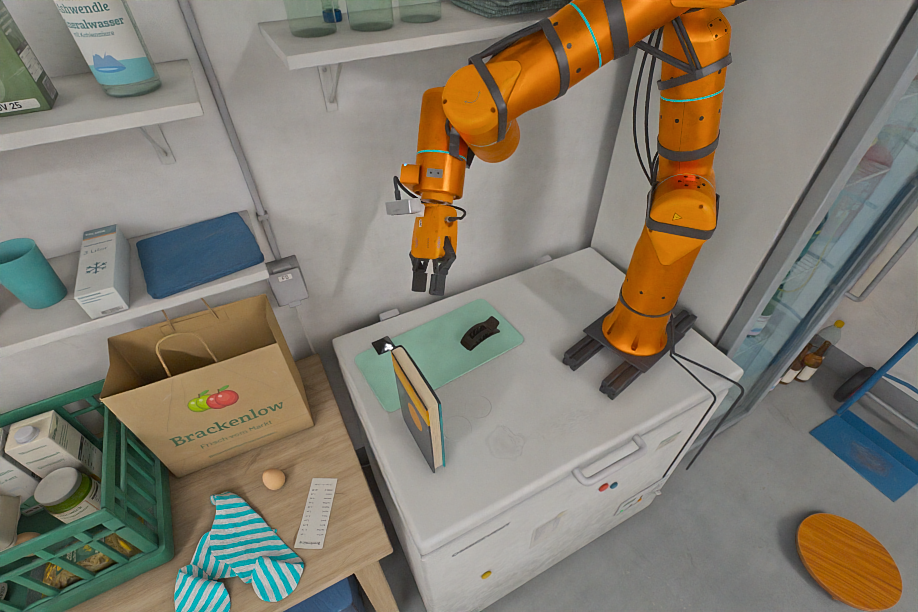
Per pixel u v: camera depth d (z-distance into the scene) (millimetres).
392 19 787
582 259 1444
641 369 1060
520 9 796
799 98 856
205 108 832
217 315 1001
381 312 1370
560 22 652
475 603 1337
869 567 1494
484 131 705
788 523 1666
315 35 713
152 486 1015
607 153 1397
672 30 738
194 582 854
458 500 889
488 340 1191
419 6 865
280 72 852
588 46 653
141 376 1016
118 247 814
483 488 906
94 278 736
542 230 1479
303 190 1016
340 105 939
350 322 1336
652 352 1087
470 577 1124
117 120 588
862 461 1832
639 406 1041
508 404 1050
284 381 985
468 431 1000
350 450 1081
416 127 1049
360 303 1307
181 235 889
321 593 1258
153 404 870
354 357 1160
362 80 929
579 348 1121
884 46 726
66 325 728
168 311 1046
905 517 1676
